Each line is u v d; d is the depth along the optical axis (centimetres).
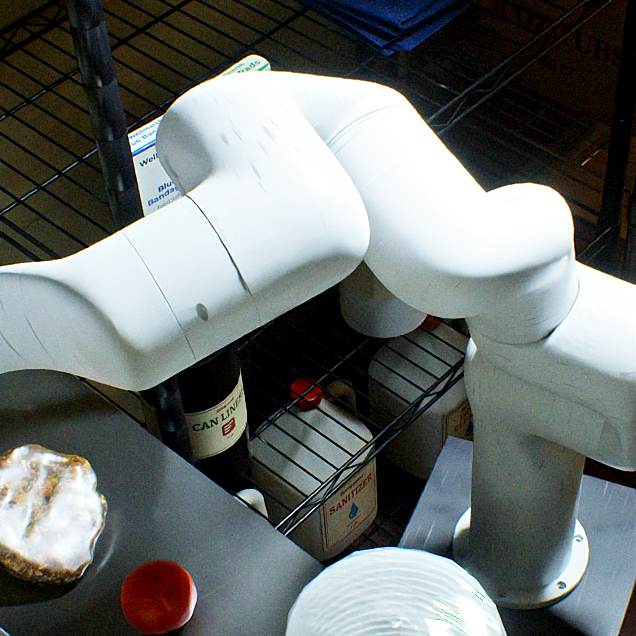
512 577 129.0
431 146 87.5
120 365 75.5
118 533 117.0
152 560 115.0
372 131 87.4
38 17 155.7
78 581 114.0
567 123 220.3
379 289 166.6
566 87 199.8
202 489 119.5
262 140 78.3
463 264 82.6
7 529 112.1
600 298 98.9
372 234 85.8
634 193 188.2
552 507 121.0
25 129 162.7
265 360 227.9
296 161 77.5
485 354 104.0
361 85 88.8
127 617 107.9
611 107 196.3
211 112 79.8
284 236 76.0
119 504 118.9
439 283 83.2
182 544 115.9
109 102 101.7
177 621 107.5
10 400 127.2
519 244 83.6
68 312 75.8
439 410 196.3
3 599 113.3
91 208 178.0
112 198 108.7
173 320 75.1
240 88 80.5
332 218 76.7
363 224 78.4
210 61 181.1
